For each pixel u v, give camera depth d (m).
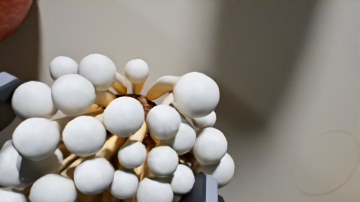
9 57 0.134
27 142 0.075
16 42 0.132
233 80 0.161
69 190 0.082
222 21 0.147
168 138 0.094
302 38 0.160
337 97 0.179
